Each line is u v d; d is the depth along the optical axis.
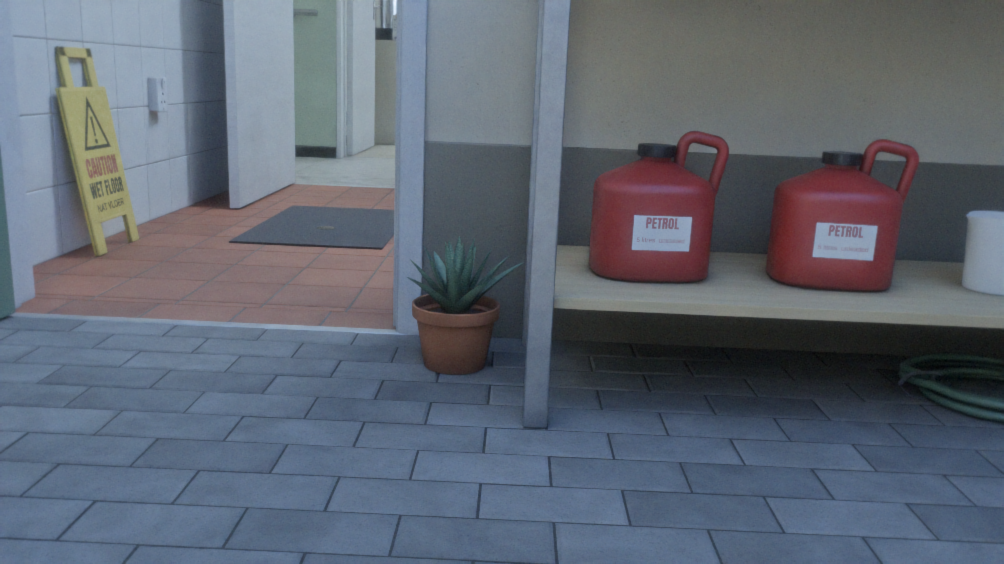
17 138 1.968
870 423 1.504
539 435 1.396
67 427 1.351
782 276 1.537
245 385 1.560
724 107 1.790
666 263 1.500
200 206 3.497
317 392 1.541
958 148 1.799
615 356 1.818
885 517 1.174
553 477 1.254
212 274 2.373
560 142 1.314
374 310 2.083
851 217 1.474
